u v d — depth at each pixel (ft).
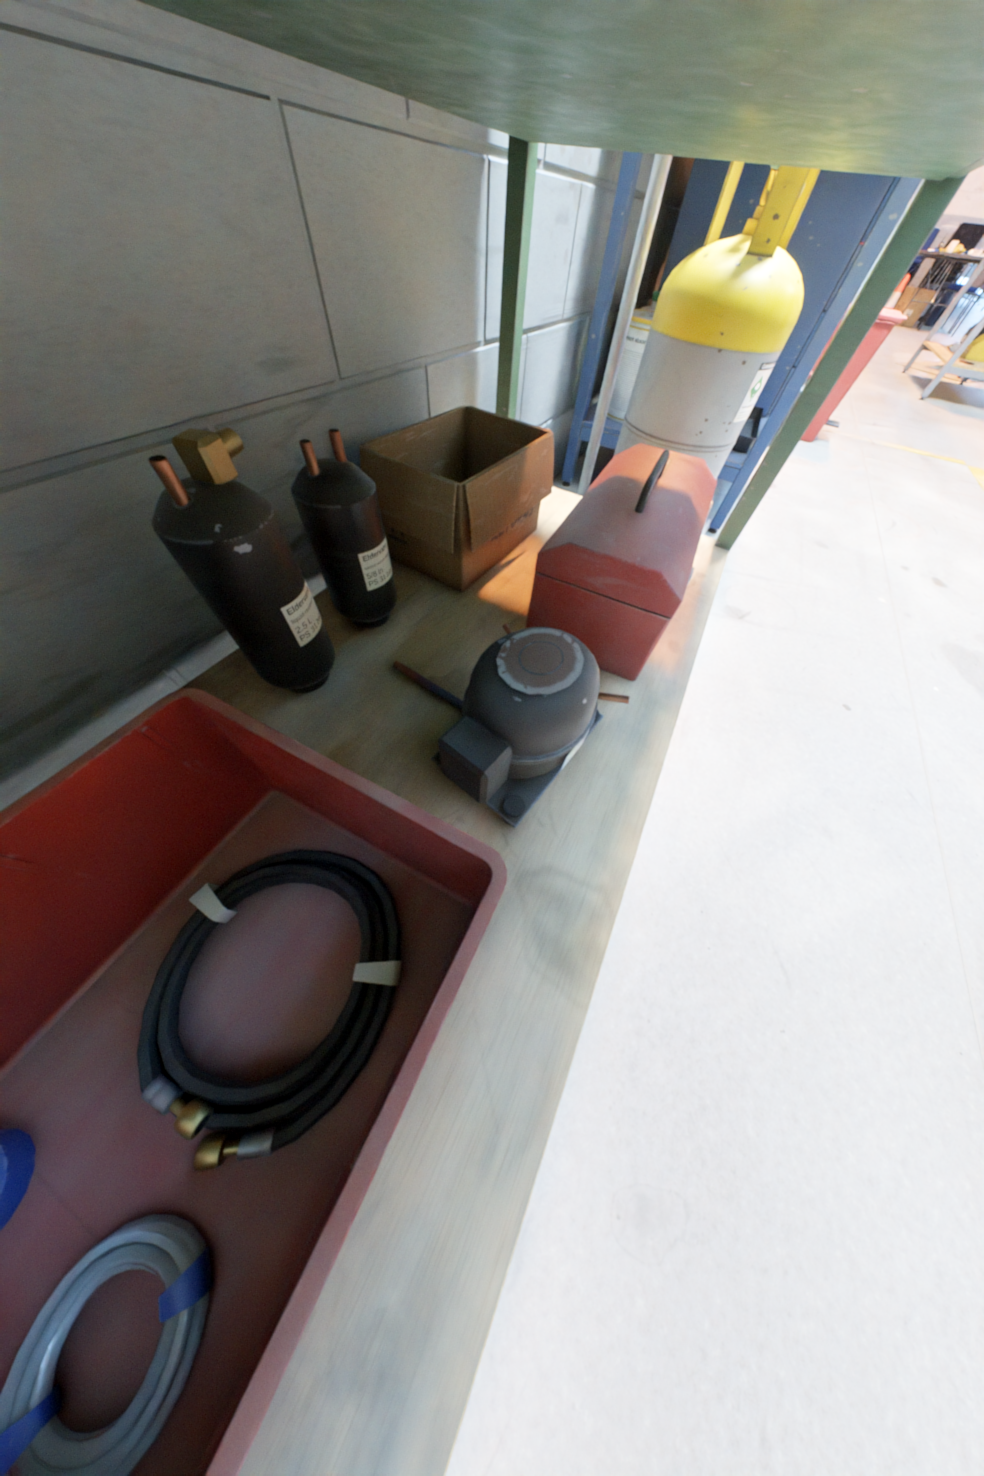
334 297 1.611
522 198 1.994
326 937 1.115
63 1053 0.929
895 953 1.872
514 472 1.964
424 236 1.851
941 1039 1.679
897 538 4.646
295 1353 0.726
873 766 2.545
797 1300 1.233
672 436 2.820
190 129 1.080
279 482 1.747
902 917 1.977
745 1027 1.648
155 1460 0.648
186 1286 0.721
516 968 1.121
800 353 4.291
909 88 0.707
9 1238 0.766
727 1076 1.547
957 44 0.546
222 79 1.099
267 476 1.688
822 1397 1.132
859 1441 1.095
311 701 1.633
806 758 2.539
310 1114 0.873
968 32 0.515
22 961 0.854
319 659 1.512
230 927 1.110
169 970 0.982
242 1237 0.790
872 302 1.708
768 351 2.435
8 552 1.124
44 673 1.313
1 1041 0.879
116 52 0.935
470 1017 1.045
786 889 2.014
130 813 0.943
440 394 2.411
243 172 1.211
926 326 20.291
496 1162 0.891
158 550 1.449
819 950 1.852
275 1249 0.785
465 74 0.973
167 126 1.043
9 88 0.837
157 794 0.987
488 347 2.624
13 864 0.766
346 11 0.708
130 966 1.038
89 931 0.966
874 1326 1.215
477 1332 0.755
